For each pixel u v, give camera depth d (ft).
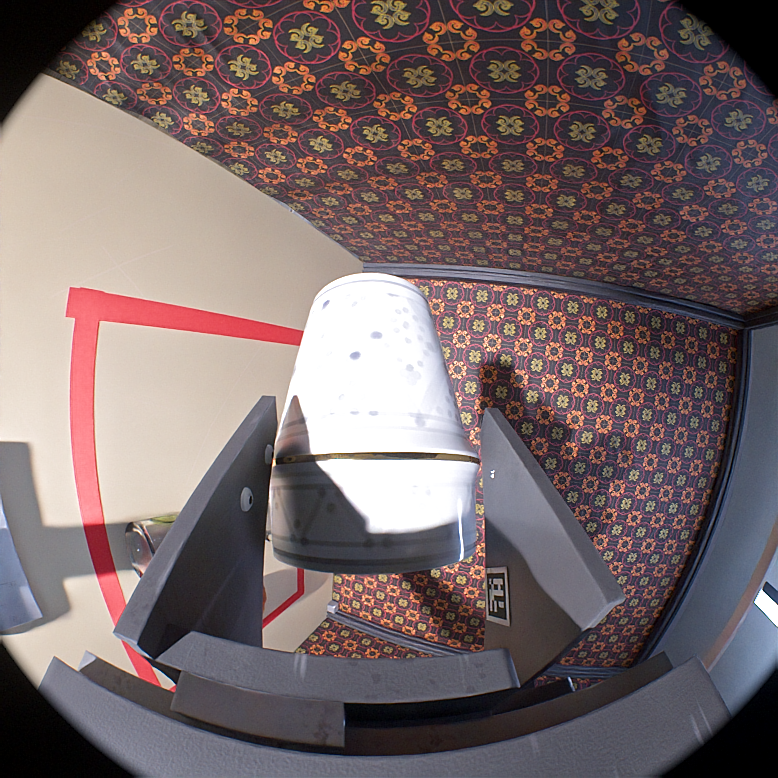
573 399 2.058
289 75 0.588
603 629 1.878
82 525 0.691
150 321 0.954
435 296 2.405
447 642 2.353
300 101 0.711
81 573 0.643
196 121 0.733
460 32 0.420
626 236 1.197
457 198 1.293
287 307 1.727
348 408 0.311
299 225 1.668
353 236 1.940
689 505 1.691
